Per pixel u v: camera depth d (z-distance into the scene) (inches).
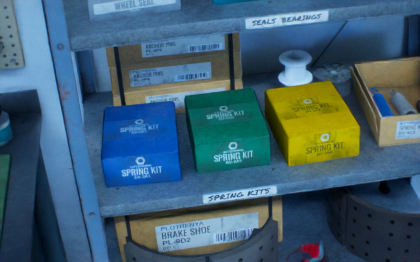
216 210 74.90
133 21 53.14
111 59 66.91
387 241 72.64
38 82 74.94
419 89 71.91
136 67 67.73
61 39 51.46
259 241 68.68
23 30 71.65
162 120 64.47
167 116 64.95
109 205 60.08
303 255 76.74
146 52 67.03
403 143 64.75
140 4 53.36
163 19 53.12
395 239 72.15
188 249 77.06
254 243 68.48
